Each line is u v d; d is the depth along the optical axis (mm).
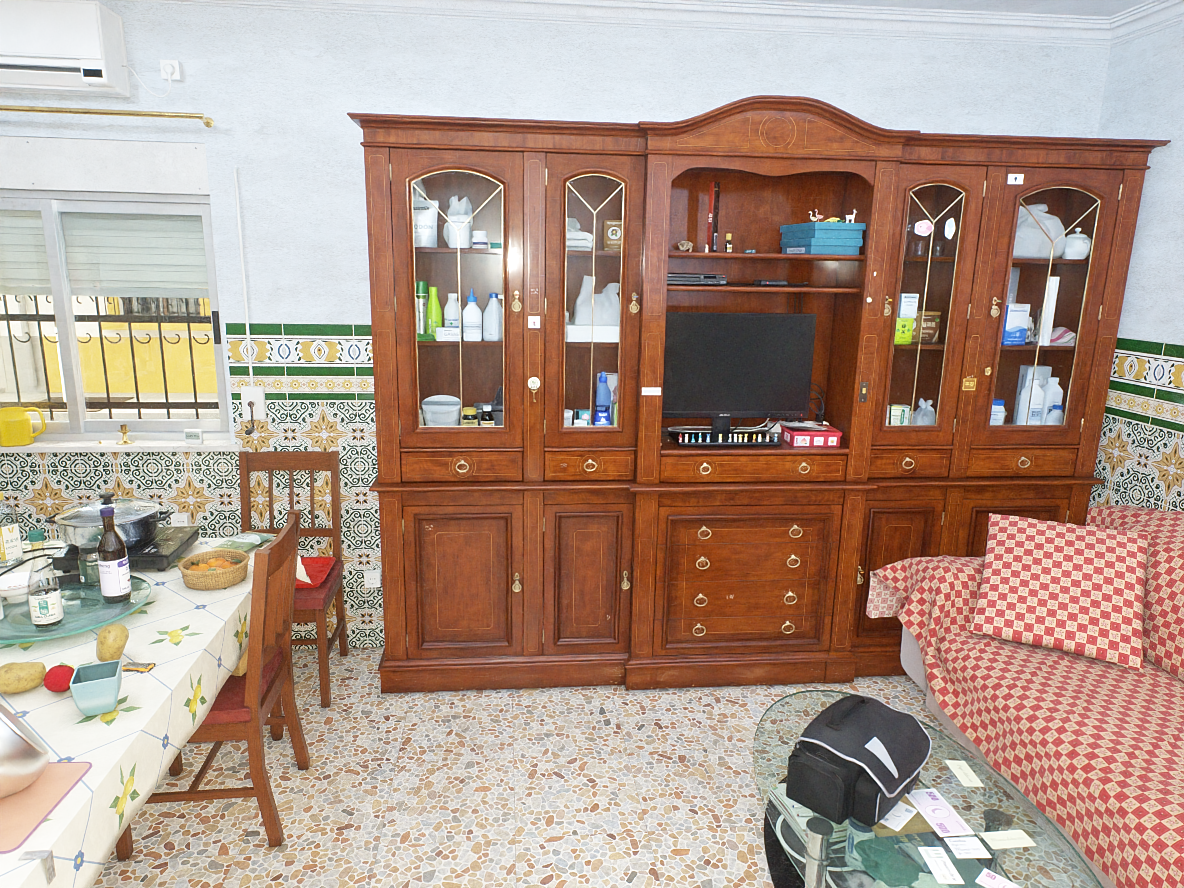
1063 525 2954
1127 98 3277
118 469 3346
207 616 2209
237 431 3358
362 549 3527
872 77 3297
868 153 2919
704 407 3236
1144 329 3191
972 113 3370
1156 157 3133
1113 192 3092
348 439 3412
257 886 2247
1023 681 2599
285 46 3059
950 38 3278
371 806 2580
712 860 2373
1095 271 3147
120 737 1650
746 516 3184
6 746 1386
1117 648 2675
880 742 1934
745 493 3175
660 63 3204
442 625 3229
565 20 3120
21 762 1404
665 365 3181
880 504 3292
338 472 3378
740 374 3220
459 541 3156
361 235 3239
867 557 3327
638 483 3117
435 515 3104
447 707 3156
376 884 2260
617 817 2548
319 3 3030
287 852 2376
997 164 3011
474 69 3142
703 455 3132
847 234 3037
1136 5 3093
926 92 3332
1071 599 2776
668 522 3158
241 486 3334
